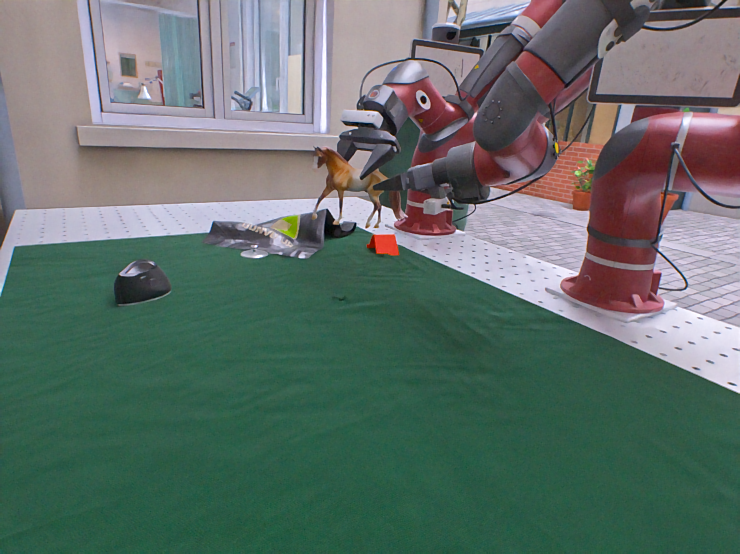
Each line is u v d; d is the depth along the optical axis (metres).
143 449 0.494
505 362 0.727
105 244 1.182
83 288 0.900
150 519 0.412
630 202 0.896
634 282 0.950
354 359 0.705
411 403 0.605
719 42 0.806
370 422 0.562
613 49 0.896
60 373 0.619
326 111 2.916
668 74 0.857
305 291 0.961
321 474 0.476
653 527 0.439
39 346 0.682
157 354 0.682
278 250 1.221
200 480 0.458
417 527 0.422
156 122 2.499
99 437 0.507
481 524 0.430
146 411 0.555
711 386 0.697
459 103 1.068
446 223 1.515
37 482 0.443
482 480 0.483
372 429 0.550
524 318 0.899
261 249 1.193
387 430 0.550
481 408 0.605
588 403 0.632
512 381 0.674
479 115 0.677
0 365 0.628
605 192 0.913
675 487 0.491
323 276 1.056
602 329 0.876
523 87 0.625
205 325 0.782
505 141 0.667
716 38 0.807
